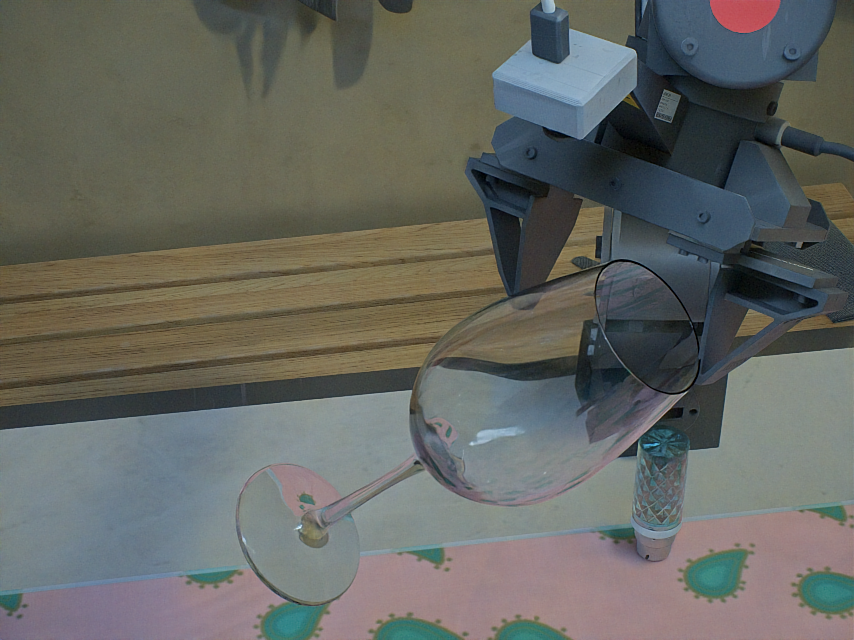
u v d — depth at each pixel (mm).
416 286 2105
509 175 689
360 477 1159
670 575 1081
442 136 2179
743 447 1181
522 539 1108
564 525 1120
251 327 2039
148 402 1231
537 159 646
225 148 2136
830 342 1282
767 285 645
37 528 1122
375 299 2087
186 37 2037
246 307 2072
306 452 1181
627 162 627
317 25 2056
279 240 2189
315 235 2199
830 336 1288
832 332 1292
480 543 1105
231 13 2028
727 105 630
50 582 1082
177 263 2149
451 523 1122
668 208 619
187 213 2184
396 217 2242
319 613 1057
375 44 2084
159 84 2068
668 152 634
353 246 2177
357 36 2073
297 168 2171
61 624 1052
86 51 2026
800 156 2292
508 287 694
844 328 1295
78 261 2155
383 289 2100
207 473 1164
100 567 1092
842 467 1164
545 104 554
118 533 1117
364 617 1054
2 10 1978
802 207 640
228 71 2073
